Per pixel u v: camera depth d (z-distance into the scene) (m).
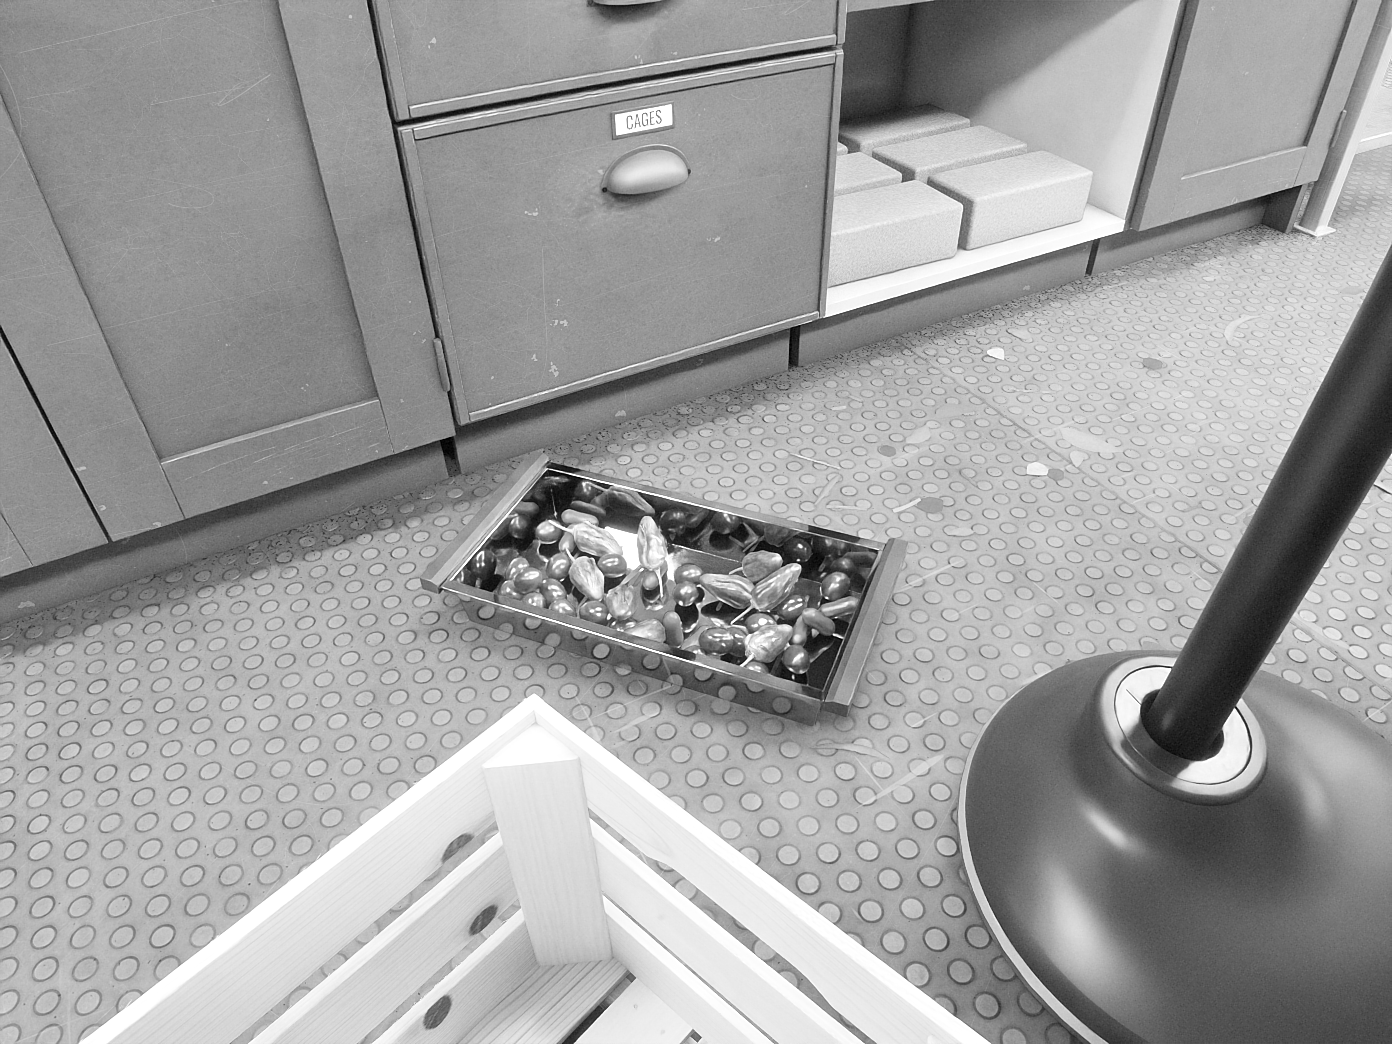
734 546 1.033
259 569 1.047
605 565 1.007
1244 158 1.479
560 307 1.028
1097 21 1.362
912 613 0.980
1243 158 1.478
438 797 0.516
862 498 1.123
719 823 0.799
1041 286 1.508
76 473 0.942
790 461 1.180
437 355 0.983
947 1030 0.409
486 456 1.175
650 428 1.239
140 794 0.825
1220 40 1.301
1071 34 1.409
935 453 1.188
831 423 1.241
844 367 1.346
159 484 0.918
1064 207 1.397
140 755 0.857
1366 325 0.490
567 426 1.210
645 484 1.150
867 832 0.789
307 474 0.992
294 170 0.827
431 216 0.903
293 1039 0.509
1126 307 1.471
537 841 0.583
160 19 0.715
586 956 0.686
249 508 1.056
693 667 0.857
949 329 1.424
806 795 0.818
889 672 0.921
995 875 0.724
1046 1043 0.657
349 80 0.800
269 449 0.955
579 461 1.188
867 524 1.087
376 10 0.778
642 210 1.009
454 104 0.851
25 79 0.693
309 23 0.761
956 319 1.445
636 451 1.202
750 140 1.025
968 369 1.337
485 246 0.947
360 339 0.946
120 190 0.768
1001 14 1.511
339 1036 0.540
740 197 1.060
